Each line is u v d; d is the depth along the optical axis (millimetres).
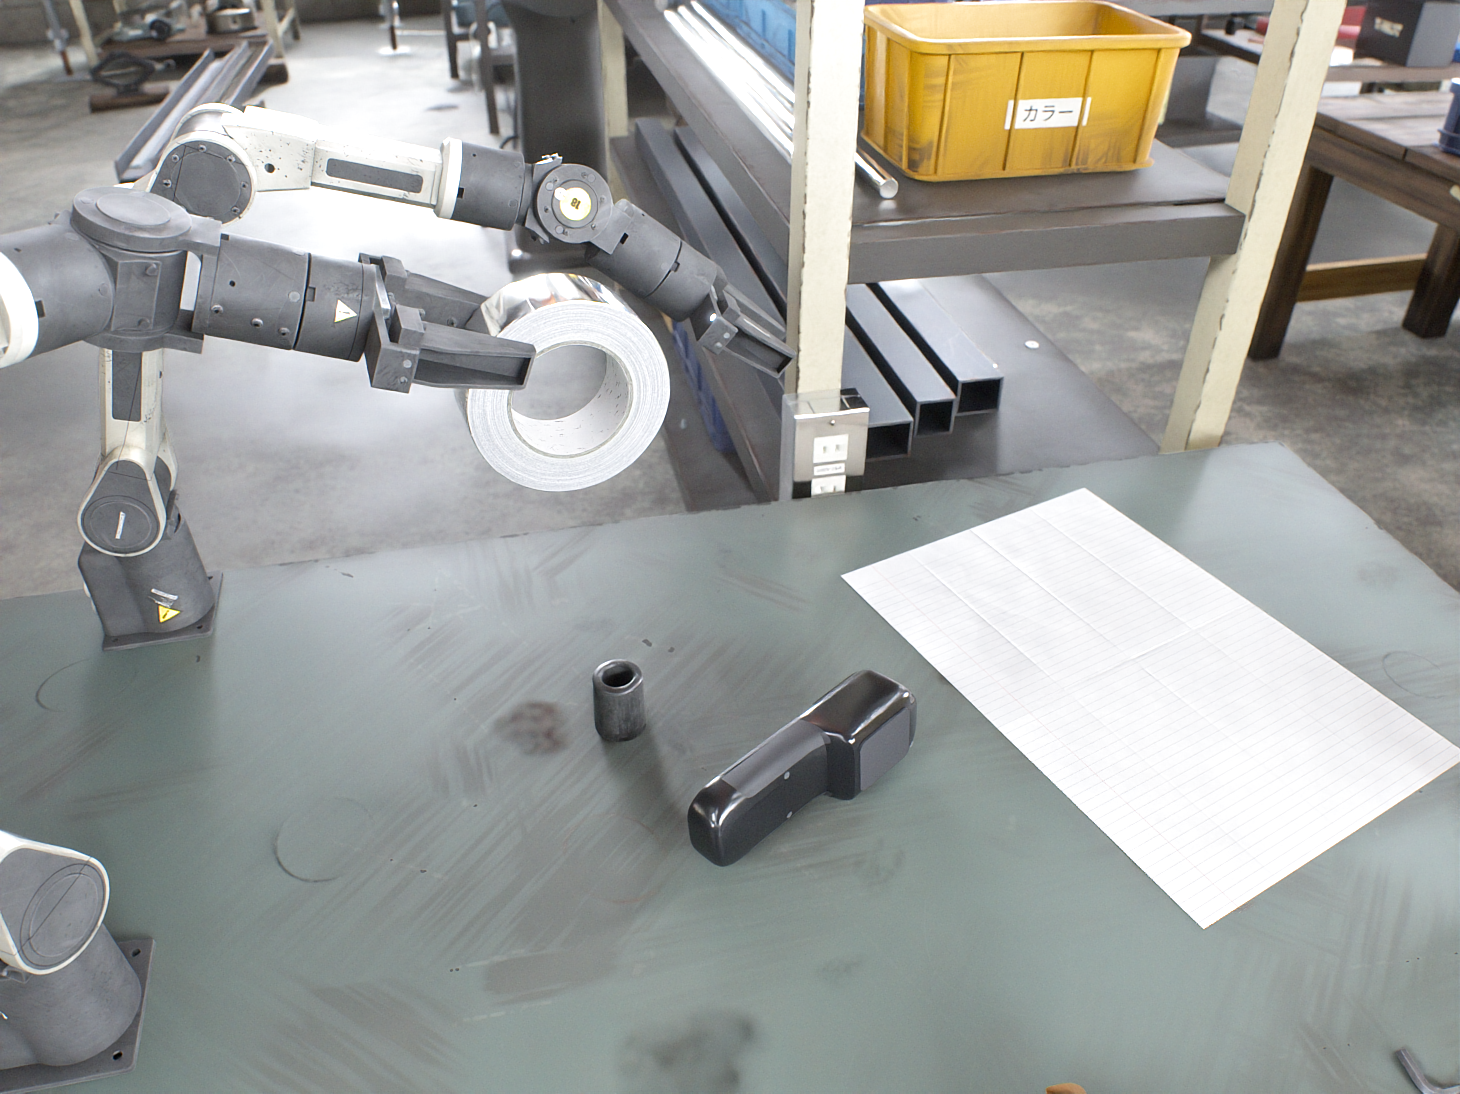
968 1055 611
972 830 743
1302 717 827
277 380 2599
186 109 4325
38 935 526
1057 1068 604
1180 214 1069
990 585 961
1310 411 2483
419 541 2064
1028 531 1028
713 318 824
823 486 1090
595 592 954
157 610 888
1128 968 655
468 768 788
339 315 593
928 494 1080
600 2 2287
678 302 858
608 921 684
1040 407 1435
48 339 500
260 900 694
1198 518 1047
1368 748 800
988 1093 593
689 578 970
